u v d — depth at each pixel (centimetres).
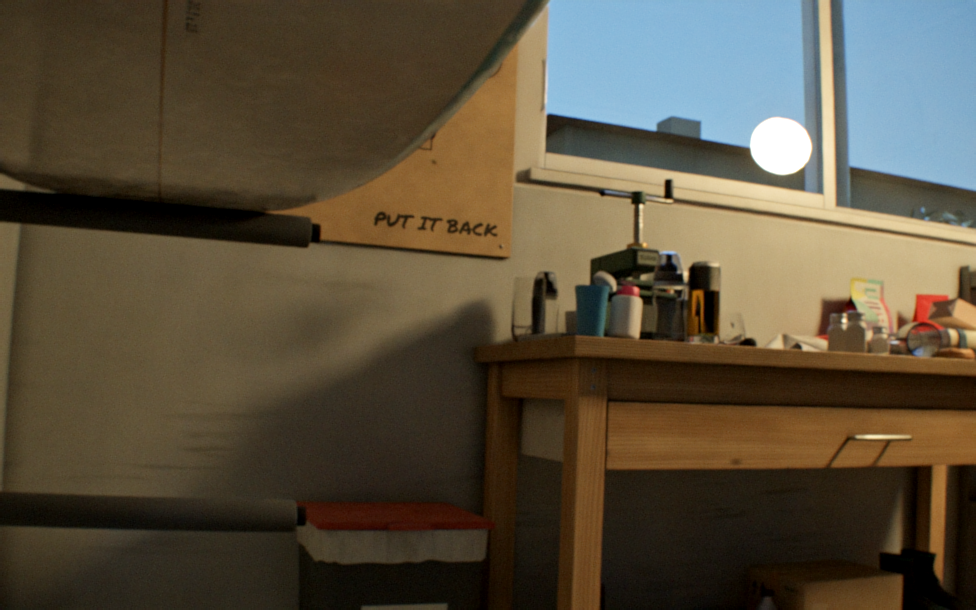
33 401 180.9
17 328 180.9
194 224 126.6
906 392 199.5
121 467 186.3
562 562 169.8
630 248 194.6
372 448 206.0
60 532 180.7
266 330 199.6
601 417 170.2
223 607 191.4
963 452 203.6
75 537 181.7
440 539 173.9
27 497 116.5
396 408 208.7
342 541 167.2
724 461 179.4
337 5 56.7
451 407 213.4
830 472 251.5
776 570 216.4
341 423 204.0
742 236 246.4
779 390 186.7
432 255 214.6
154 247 192.3
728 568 237.1
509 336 219.9
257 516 126.5
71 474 182.5
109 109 76.9
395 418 208.5
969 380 207.2
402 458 208.3
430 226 213.7
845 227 260.0
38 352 182.1
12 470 178.3
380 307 209.2
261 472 196.8
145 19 58.5
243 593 193.2
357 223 207.6
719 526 237.0
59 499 117.9
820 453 188.2
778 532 243.6
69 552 181.0
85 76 68.8
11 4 55.6
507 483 208.2
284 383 200.1
